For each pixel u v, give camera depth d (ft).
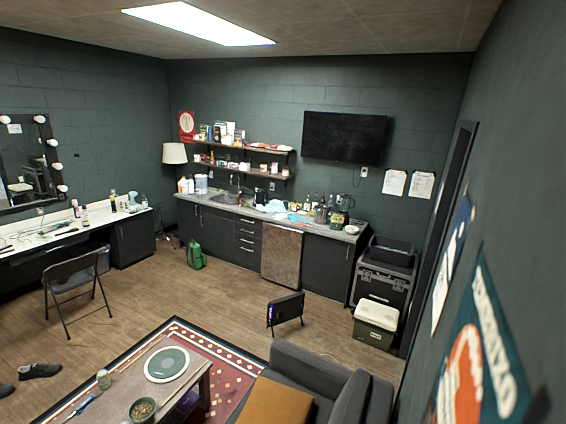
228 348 8.938
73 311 10.109
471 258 2.360
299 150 12.087
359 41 8.070
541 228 1.207
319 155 11.424
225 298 11.236
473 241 2.442
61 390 7.402
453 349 2.174
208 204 12.740
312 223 11.095
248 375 8.088
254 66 11.947
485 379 1.386
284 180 11.884
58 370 7.816
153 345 7.099
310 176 12.195
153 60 13.442
